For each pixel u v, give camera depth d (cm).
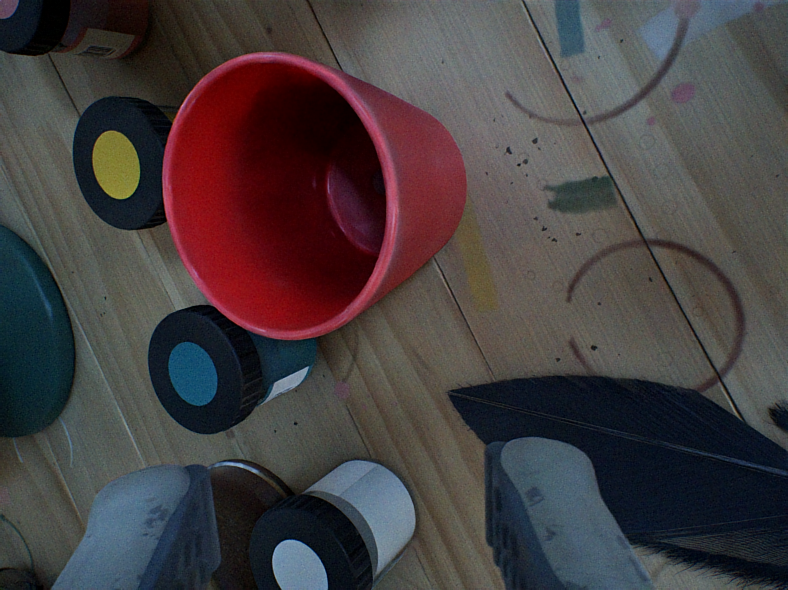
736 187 26.7
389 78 33.1
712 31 26.2
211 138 28.7
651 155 28.0
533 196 30.6
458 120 31.7
